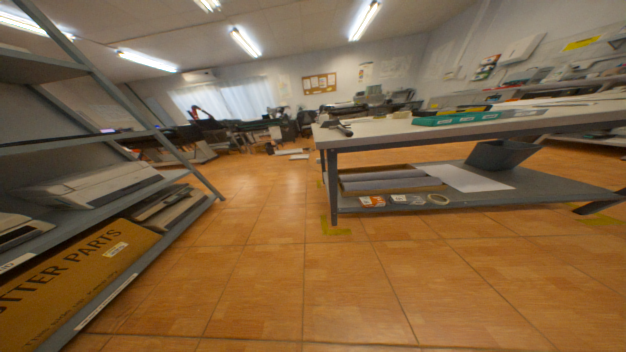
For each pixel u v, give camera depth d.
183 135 2.192
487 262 0.588
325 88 4.014
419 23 2.790
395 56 3.501
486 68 2.273
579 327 0.408
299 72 3.761
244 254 0.757
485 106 0.492
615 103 0.400
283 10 1.980
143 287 0.659
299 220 0.947
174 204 0.990
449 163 1.108
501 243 0.653
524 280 0.520
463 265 0.588
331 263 0.659
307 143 3.207
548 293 0.481
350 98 4.202
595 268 0.528
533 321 0.428
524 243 0.641
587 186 0.702
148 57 2.776
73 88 3.339
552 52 1.693
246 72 3.777
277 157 2.429
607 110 0.335
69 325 0.483
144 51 2.553
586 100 0.490
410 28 2.944
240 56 3.241
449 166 1.057
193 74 3.673
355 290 0.552
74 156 0.754
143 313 0.564
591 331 0.399
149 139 2.271
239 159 2.604
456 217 0.819
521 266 0.561
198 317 0.532
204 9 1.689
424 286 0.538
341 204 0.797
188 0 1.634
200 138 2.521
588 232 0.652
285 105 3.735
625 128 1.272
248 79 3.834
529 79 1.692
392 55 3.488
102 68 2.983
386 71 3.718
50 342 0.447
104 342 0.498
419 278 0.564
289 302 0.541
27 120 0.642
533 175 0.837
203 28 2.142
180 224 0.916
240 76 3.843
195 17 1.904
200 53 2.877
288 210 1.059
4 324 0.400
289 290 0.578
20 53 0.450
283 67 3.689
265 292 0.582
